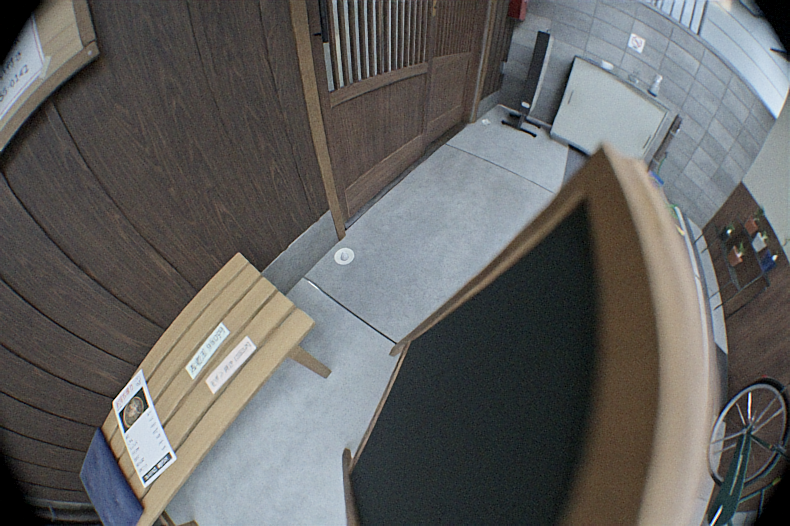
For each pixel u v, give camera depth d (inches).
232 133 19.84
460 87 66.60
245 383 18.29
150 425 13.81
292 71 21.32
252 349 20.05
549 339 5.84
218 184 21.73
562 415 3.96
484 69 63.14
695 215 58.03
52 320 6.89
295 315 22.32
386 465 11.85
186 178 18.00
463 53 55.43
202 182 19.87
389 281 43.49
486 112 87.47
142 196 14.41
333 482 25.16
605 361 3.40
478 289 13.61
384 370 34.94
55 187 5.64
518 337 7.46
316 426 29.77
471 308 13.36
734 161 28.94
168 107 12.68
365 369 34.96
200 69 13.09
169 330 20.24
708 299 37.30
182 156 16.50
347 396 32.58
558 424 3.91
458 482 5.61
